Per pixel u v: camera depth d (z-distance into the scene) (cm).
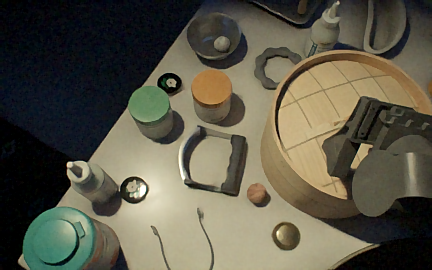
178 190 69.8
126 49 175.2
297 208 68.1
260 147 72.2
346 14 84.4
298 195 61.6
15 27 179.7
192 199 69.2
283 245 65.3
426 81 78.3
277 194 69.6
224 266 65.0
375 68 63.6
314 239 66.7
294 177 56.6
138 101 66.6
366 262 52.8
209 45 81.0
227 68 79.3
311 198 59.1
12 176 152.5
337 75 61.2
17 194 149.8
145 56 173.8
